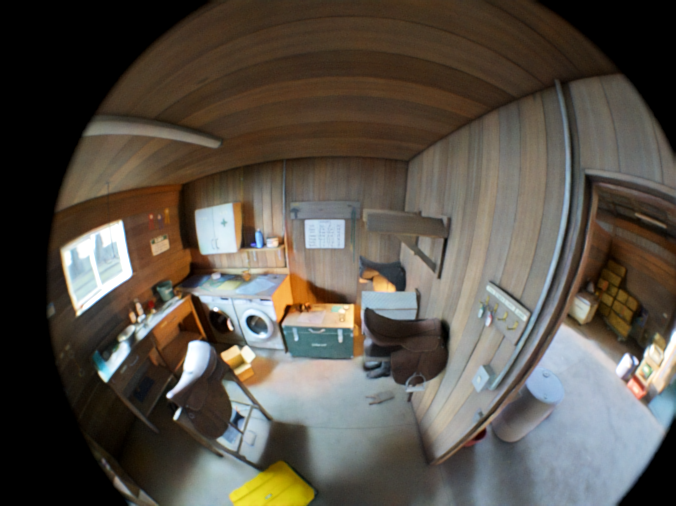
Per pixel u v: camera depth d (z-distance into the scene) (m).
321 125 0.980
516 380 0.559
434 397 1.254
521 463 0.869
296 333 2.065
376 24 0.157
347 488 0.902
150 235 1.219
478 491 0.759
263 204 2.044
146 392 0.789
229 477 0.689
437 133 1.012
